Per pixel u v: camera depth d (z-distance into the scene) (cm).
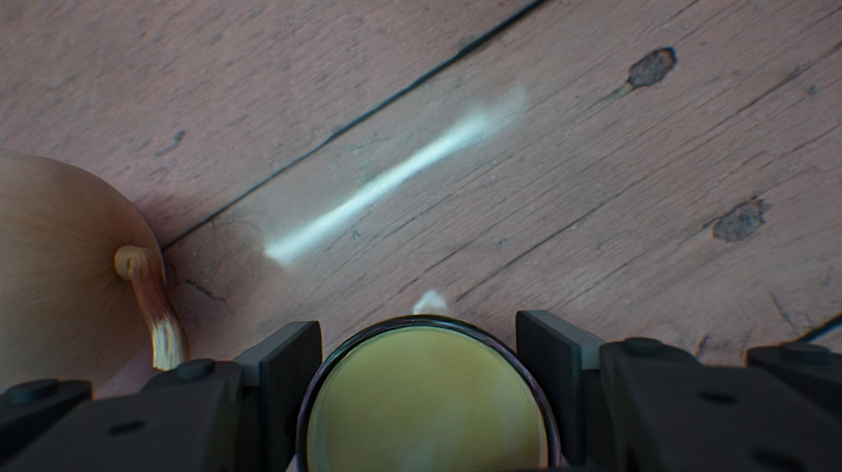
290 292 14.1
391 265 13.8
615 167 13.2
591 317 13.0
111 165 15.2
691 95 13.1
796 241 12.5
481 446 7.6
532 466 7.5
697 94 13.1
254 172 14.5
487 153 13.7
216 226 14.6
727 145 12.9
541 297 13.2
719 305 12.6
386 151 14.1
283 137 14.5
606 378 5.2
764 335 12.4
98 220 10.3
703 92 13.1
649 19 13.4
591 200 13.2
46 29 15.9
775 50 13.0
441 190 13.8
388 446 7.8
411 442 7.8
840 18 12.8
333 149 14.3
